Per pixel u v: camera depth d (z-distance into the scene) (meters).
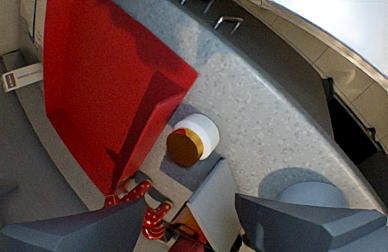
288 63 0.500
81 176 0.548
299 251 0.053
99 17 0.298
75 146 0.493
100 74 0.355
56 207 0.475
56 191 0.505
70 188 0.538
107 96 0.369
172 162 0.344
